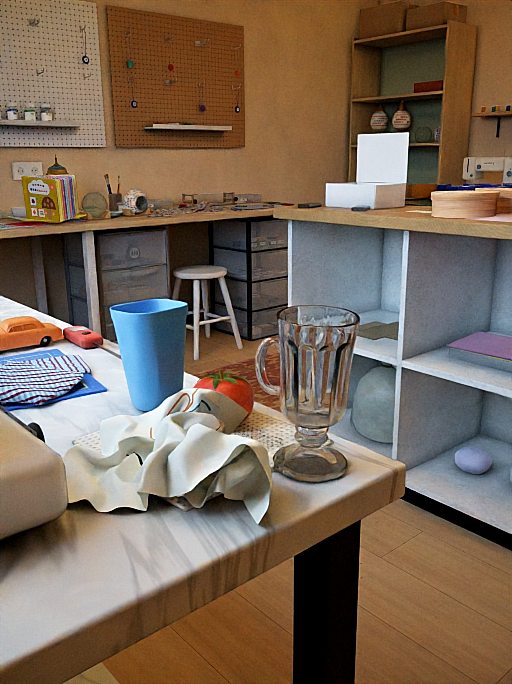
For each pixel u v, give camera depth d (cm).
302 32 433.4
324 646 52.6
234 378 58.0
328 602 51.4
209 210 342.2
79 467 47.5
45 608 35.1
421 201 224.6
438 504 191.0
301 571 53.0
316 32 441.5
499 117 421.5
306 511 44.5
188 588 38.2
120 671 135.1
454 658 137.7
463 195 164.9
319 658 53.3
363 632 145.5
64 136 339.3
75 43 333.4
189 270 350.5
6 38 311.2
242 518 43.7
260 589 160.3
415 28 423.9
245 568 41.1
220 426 50.2
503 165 384.5
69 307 336.9
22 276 341.8
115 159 363.2
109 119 356.1
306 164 460.0
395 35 431.8
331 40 452.0
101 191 361.5
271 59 420.9
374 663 136.6
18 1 311.4
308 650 54.3
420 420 198.0
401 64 468.1
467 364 181.0
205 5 381.1
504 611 151.8
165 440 47.3
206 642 142.9
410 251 177.4
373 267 240.8
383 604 154.5
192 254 410.8
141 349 59.0
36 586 36.9
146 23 356.7
